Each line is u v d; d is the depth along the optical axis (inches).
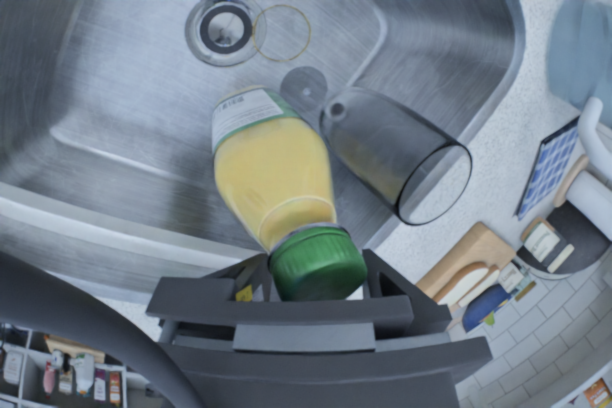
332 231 4.01
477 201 9.71
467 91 6.51
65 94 6.17
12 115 3.93
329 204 4.87
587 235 14.77
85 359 35.05
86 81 6.37
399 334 2.82
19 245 4.00
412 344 2.49
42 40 3.65
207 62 8.10
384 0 7.64
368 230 8.55
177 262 7.91
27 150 5.29
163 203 9.37
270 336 2.54
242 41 8.06
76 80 6.11
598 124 9.63
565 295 23.75
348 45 9.51
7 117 3.70
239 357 2.26
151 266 7.09
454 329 36.35
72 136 7.37
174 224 9.02
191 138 10.01
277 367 2.17
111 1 4.87
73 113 6.83
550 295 25.66
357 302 2.70
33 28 2.90
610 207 10.92
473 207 9.92
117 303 6.18
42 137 6.12
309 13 8.05
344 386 2.09
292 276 3.56
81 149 7.83
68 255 5.17
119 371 44.74
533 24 4.38
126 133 8.56
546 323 24.87
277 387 2.12
